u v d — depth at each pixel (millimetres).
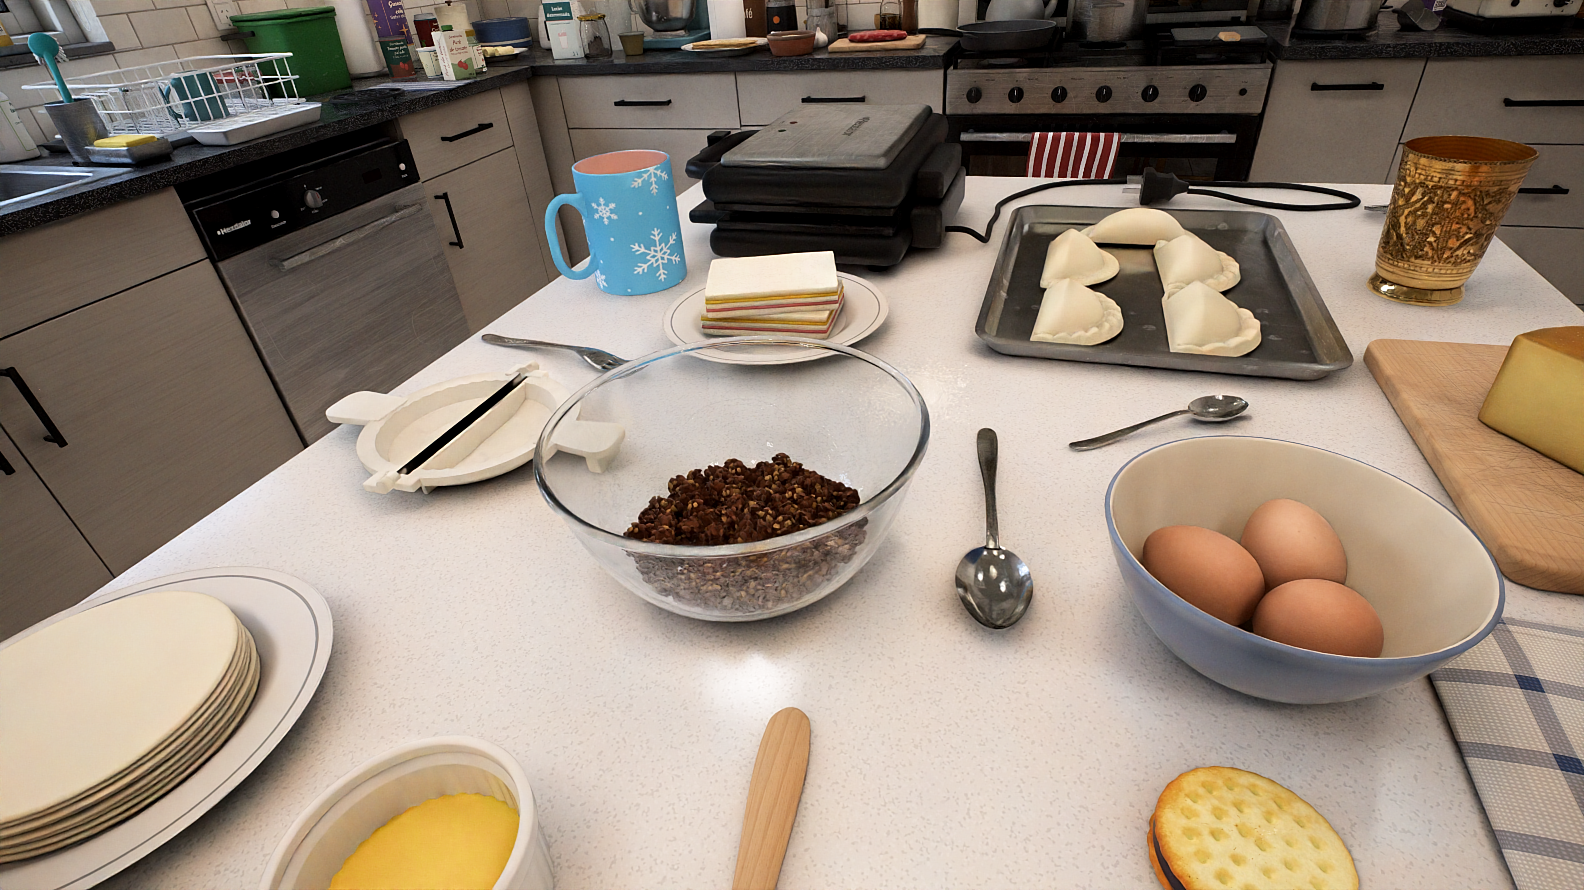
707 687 374
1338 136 1872
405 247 2023
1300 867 272
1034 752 334
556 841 315
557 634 409
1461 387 523
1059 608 401
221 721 352
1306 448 388
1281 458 395
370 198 1905
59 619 415
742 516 442
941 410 569
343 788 291
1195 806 292
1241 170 1948
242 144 1615
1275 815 288
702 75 2270
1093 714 348
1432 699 343
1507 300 657
